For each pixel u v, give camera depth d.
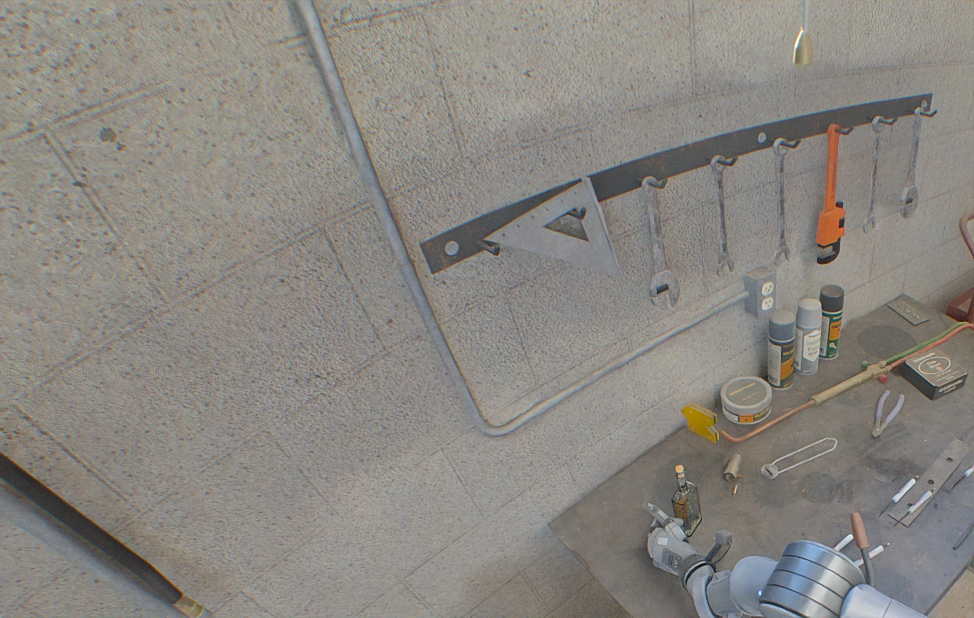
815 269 1.362
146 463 0.465
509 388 0.890
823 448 1.297
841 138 1.123
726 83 0.827
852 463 1.275
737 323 1.266
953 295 2.116
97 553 0.450
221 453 0.544
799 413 1.361
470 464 0.909
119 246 0.347
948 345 1.580
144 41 0.277
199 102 0.340
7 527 0.353
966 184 1.665
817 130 1.047
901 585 1.095
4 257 0.270
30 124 0.242
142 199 0.344
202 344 0.465
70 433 0.379
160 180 0.349
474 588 1.079
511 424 0.920
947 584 1.103
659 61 0.713
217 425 0.523
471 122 0.577
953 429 1.368
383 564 0.859
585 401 1.049
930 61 1.154
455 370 0.766
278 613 0.720
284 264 0.499
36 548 0.386
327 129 0.452
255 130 0.395
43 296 0.310
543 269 0.808
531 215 0.696
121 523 0.464
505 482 0.999
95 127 0.282
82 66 0.251
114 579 0.464
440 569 0.976
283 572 0.699
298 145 0.438
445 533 0.943
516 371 0.881
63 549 0.400
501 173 0.654
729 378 1.371
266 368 0.544
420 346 0.714
